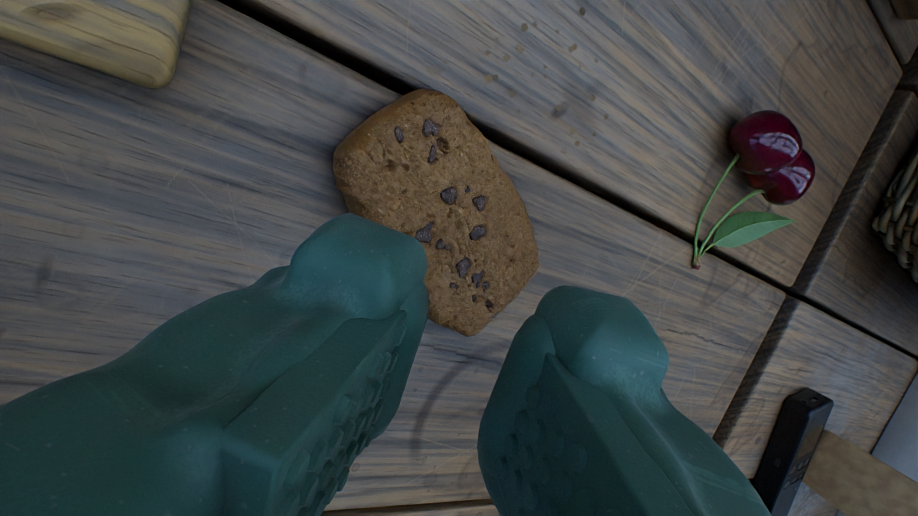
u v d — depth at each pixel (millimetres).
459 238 140
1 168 96
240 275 126
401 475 180
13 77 93
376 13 123
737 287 262
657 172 198
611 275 204
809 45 223
